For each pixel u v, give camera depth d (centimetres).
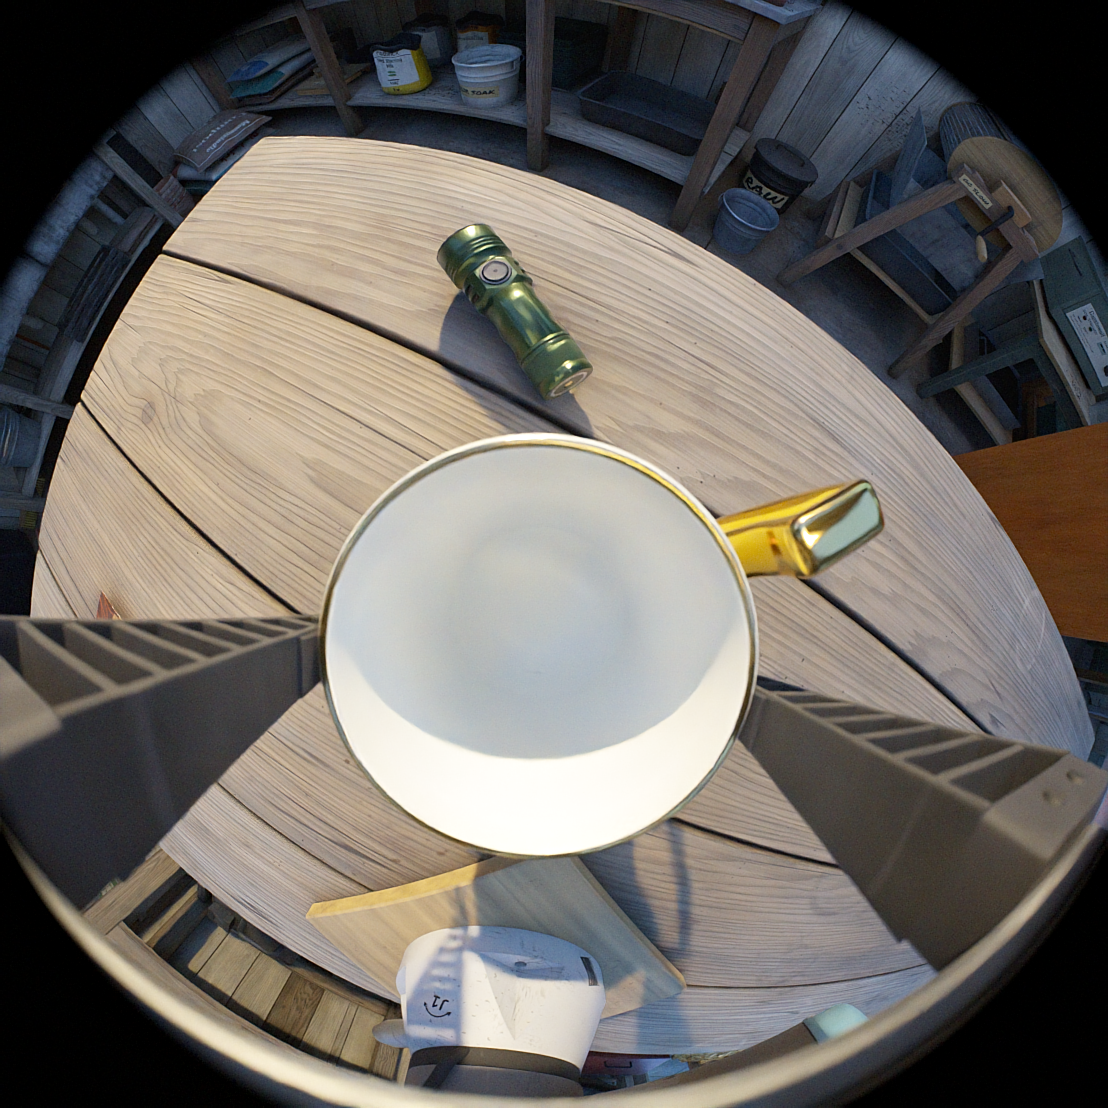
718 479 20.1
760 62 35.6
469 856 19.7
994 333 91.9
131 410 18.6
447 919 18.0
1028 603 21.5
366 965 17.7
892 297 108.4
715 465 20.1
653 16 52.3
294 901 19.2
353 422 19.4
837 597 20.5
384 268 19.4
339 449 19.4
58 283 58.0
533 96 69.5
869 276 108.0
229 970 64.3
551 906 18.2
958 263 55.4
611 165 103.9
